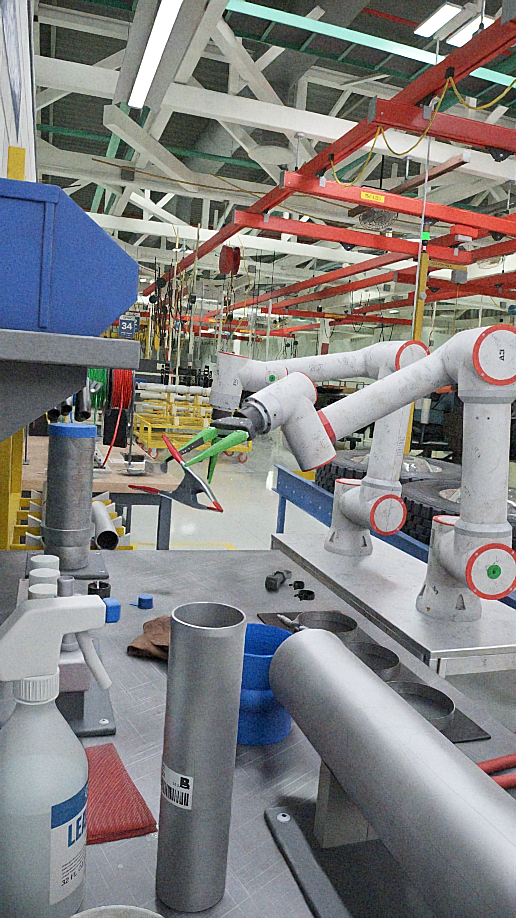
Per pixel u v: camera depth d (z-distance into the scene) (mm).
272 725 823
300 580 1548
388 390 1383
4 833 488
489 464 1266
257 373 1659
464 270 5429
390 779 523
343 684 657
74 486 1436
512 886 395
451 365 1338
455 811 463
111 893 558
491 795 473
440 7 6080
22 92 2214
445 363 1368
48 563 1295
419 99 5114
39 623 501
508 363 1229
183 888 542
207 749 528
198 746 527
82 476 1445
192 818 534
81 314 448
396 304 17701
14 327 436
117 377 3041
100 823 638
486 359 1225
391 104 4959
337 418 1379
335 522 1954
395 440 1787
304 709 677
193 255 12968
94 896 553
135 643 1057
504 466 1274
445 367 1375
